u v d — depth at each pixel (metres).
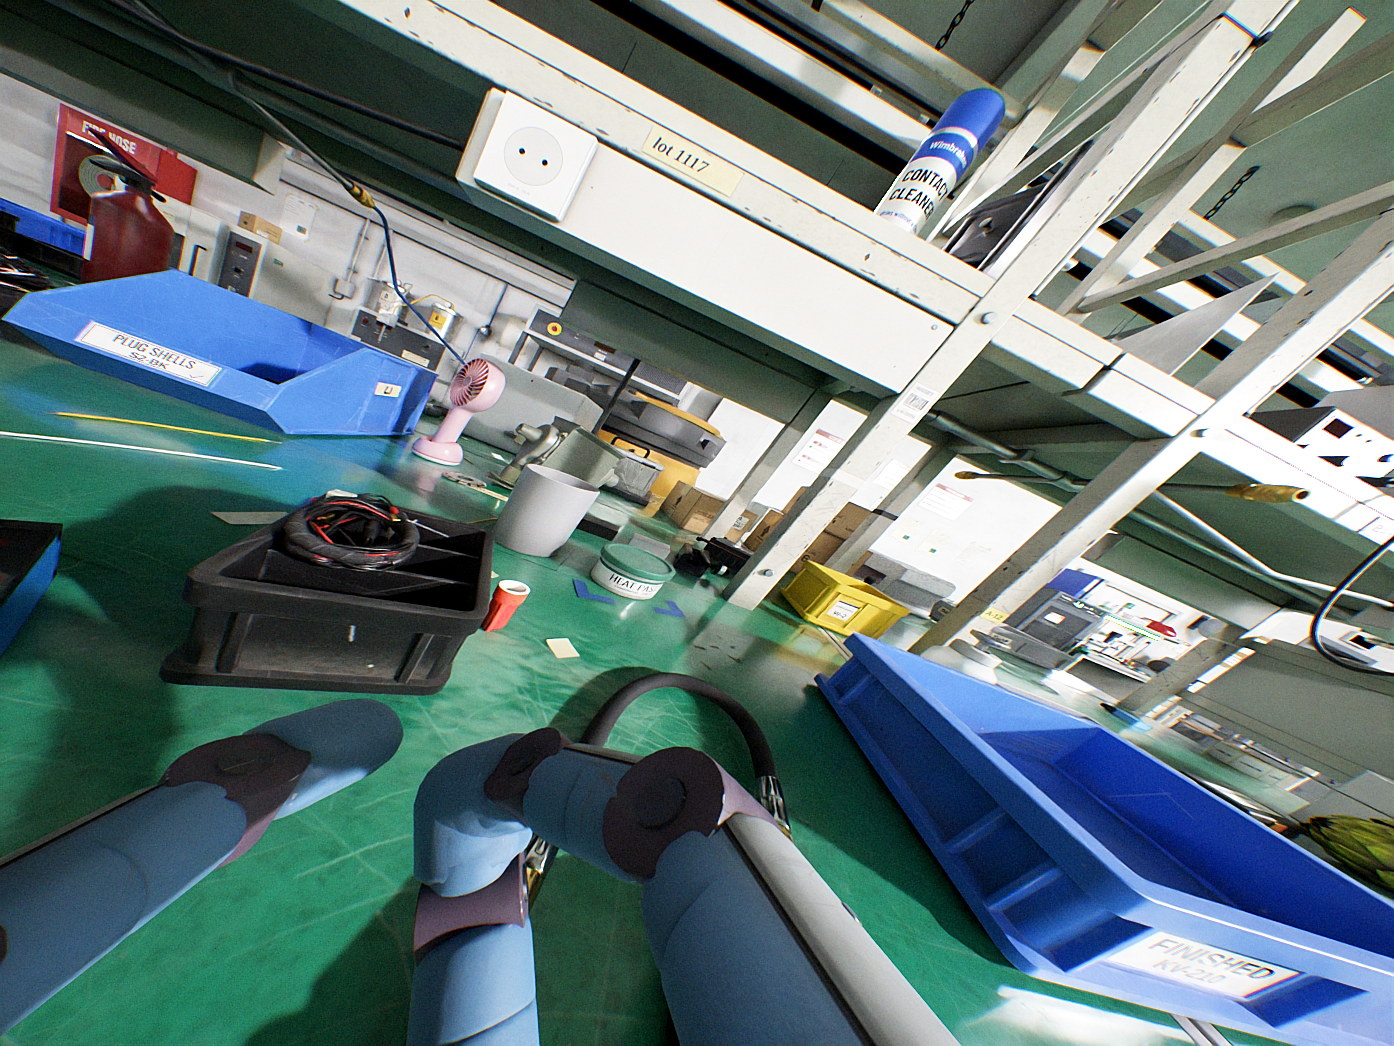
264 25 0.426
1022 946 0.160
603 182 0.351
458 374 0.588
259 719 0.137
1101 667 3.910
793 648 0.433
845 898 0.162
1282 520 0.581
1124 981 0.164
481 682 0.197
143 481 0.246
